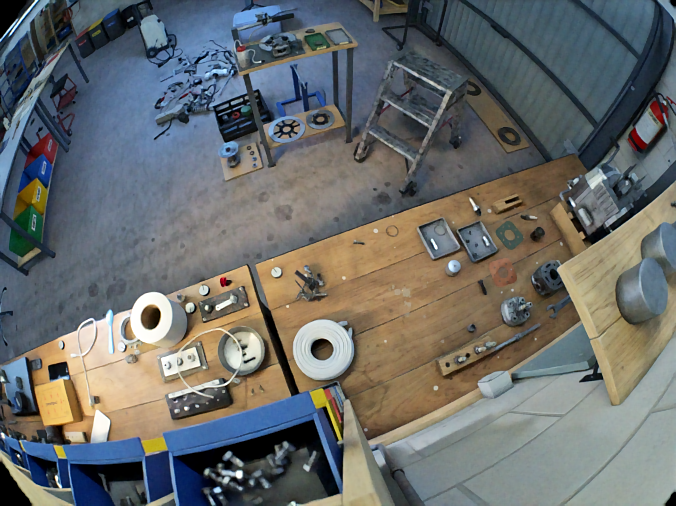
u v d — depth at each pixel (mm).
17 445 111
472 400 798
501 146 2379
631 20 888
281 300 987
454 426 667
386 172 2242
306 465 162
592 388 406
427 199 2161
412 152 1956
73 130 2534
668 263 303
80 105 2712
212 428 163
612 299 338
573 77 1717
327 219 2090
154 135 2409
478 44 2510
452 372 904
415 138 2374
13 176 2355
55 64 1897
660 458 104
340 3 3318
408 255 1051
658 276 291
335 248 1057
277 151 2308
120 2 3039
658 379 247
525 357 916
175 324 850
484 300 993
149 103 2591
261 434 163
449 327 959
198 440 159
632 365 300
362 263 1038
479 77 2697
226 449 186
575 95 1781
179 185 2194
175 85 2680
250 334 913
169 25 3301
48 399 713
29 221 1650
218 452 184
